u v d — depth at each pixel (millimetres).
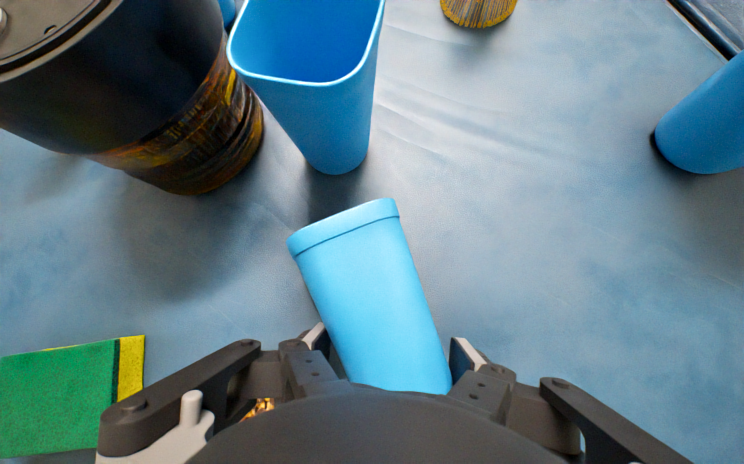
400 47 231
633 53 204
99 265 209
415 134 210
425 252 186
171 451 64
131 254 208
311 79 180
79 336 196
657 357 156
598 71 204
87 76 104
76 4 102
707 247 167
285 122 145
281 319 184
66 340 196
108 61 104
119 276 205
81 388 163
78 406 161
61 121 114
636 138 189
